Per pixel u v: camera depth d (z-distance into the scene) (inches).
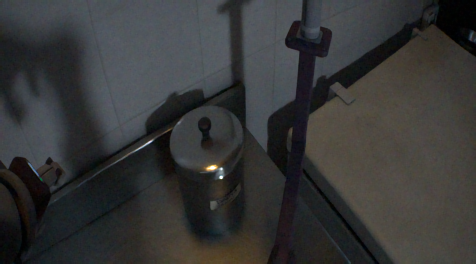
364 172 25.33
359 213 23.05
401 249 20.23
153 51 21.03
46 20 14.80
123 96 21.26
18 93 15.38
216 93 26.70
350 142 27.56
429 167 24.74
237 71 26.89
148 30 19.98
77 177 21.80
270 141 35.30
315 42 15.58
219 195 19.92
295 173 18.65
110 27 18.11
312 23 15.15
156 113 23.86
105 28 17.92
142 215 23.97
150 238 22.67
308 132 28.65
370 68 42.45
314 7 14.60
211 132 20.18
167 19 20.45
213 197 19.88
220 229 22.31
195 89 25.08
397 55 36.33
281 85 31.51
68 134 19.62
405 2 40.58
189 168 18.60
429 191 23.08
